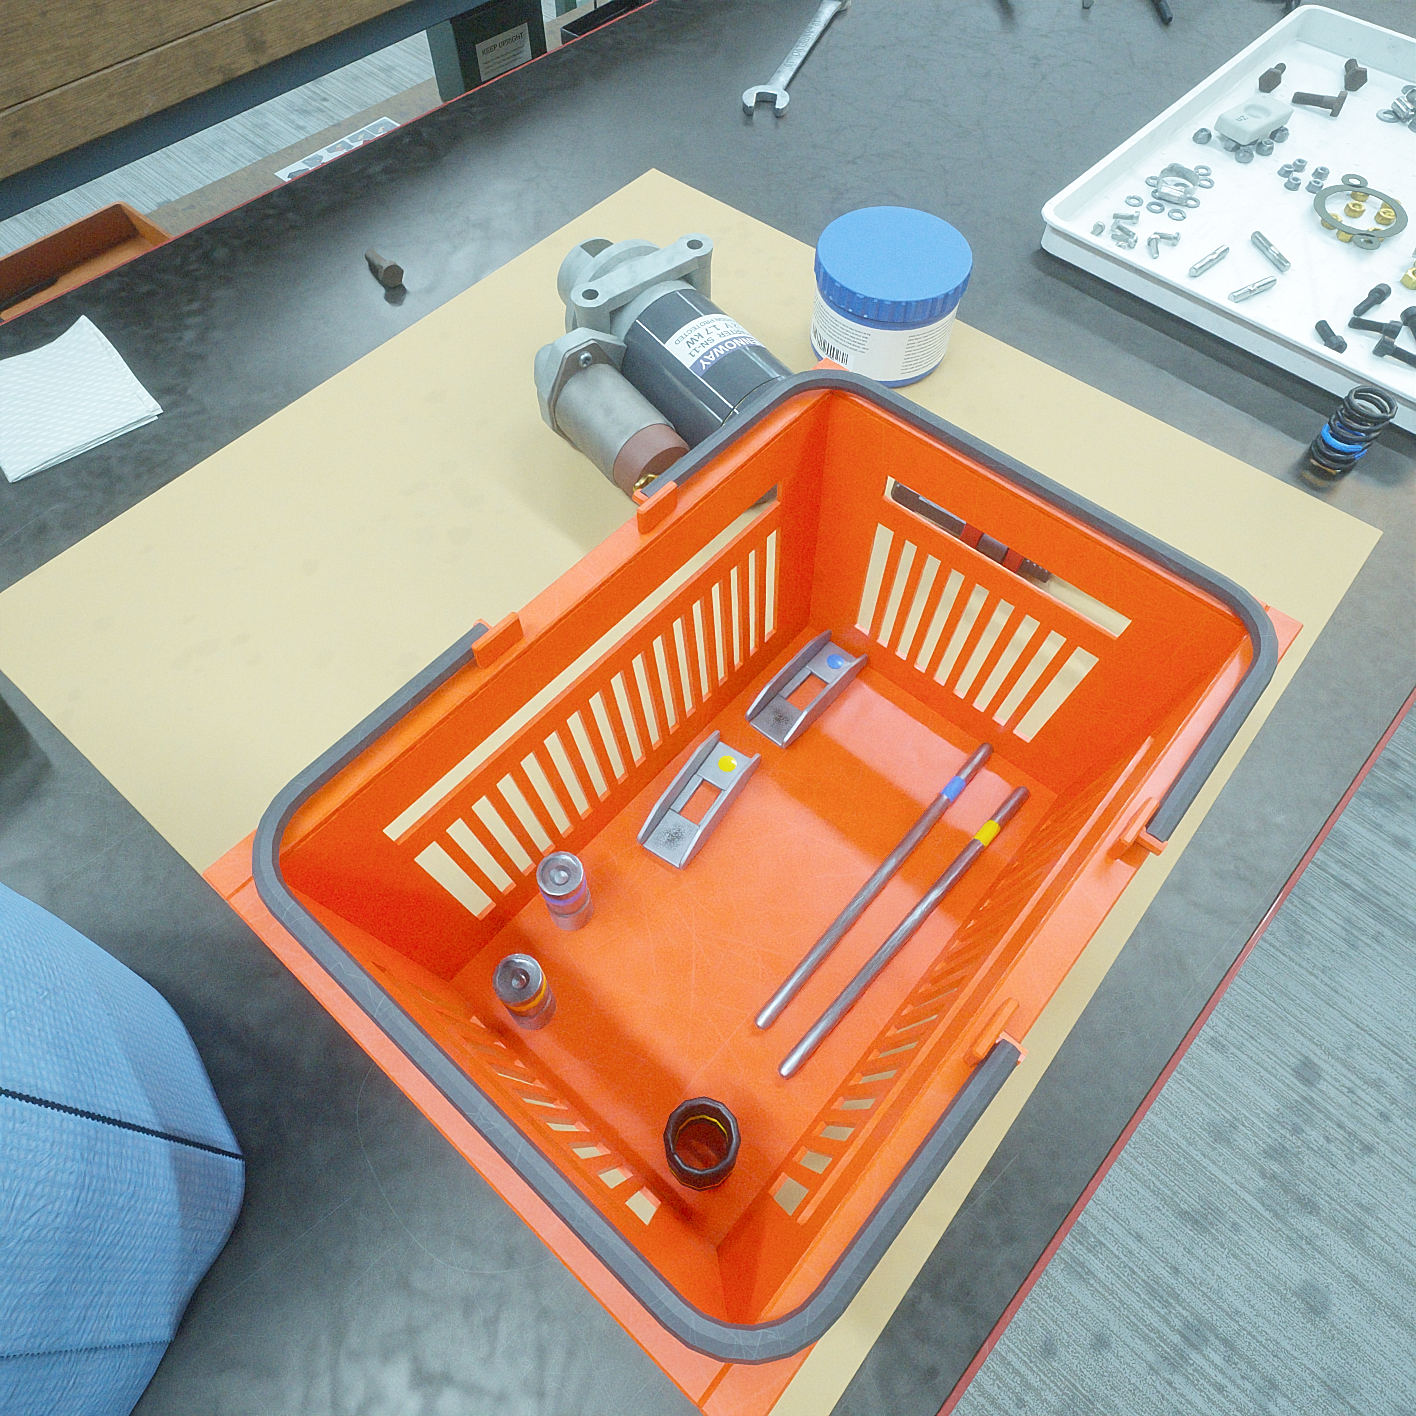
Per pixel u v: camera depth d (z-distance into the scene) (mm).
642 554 407
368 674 555
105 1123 332
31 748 533
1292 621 386
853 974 463
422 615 577
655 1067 441
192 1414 381
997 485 427
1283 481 642
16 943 336
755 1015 449
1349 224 782
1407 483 642
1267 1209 1134
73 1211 309
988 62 918
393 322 720
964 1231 415
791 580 523
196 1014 460
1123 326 722
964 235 779
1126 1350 1062
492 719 385
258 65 786
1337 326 717
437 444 650
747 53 924
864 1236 266
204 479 632
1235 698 356
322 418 662
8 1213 282
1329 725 546
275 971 471
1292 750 537
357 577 591
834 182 815
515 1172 277
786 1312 265
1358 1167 1157
